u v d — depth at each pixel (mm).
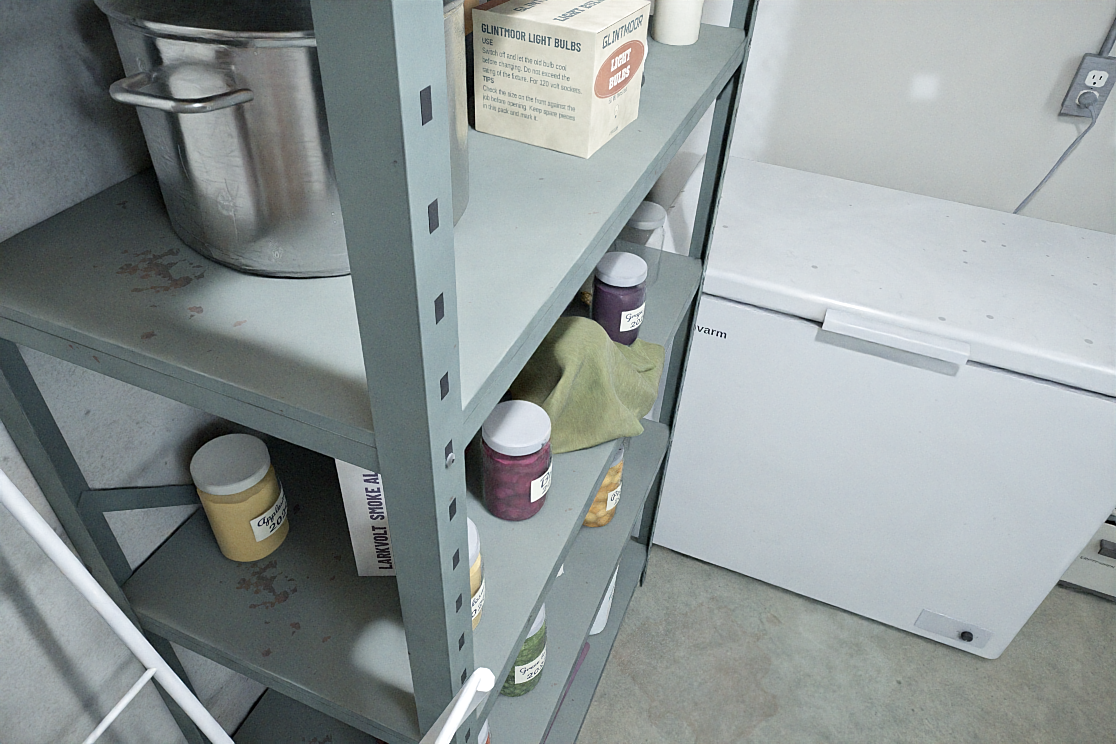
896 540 1622
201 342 480
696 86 888
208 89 453
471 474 913
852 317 1345
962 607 1661
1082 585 1871
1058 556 1488
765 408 1551
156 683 862
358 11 274
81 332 483
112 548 749
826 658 1753
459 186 585
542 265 569
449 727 408
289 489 882
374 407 407
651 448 1523
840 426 1506
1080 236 1581
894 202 1662
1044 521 1453
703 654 1748
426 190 327
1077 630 1839
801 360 1452
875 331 1317
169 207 547
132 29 449
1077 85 1526
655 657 1737
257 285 532
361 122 302
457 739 628
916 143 1745
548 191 663
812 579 1789
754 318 1438
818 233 1538
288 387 451
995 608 1627
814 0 1656
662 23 997
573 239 601
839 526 1660
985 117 1661
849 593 1769
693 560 1950
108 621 615
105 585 735
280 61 442
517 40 682
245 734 1055
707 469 1712
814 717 1644
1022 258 1498
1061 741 1625
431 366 381
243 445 766
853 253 1482
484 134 752
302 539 828
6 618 663
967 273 1444
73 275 531
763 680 1705
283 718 1074
